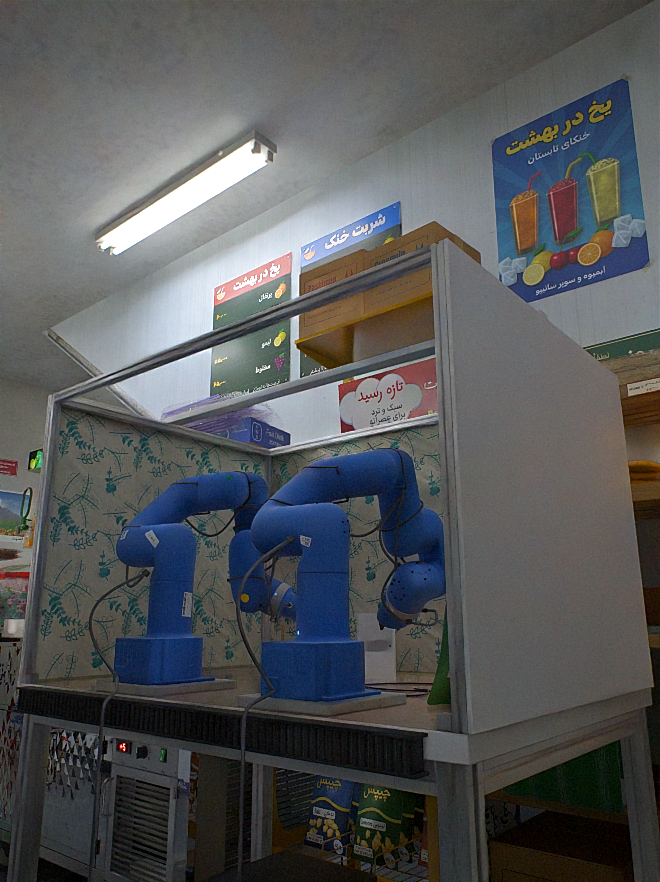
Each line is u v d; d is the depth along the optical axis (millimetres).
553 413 1084
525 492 950
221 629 1776
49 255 3841
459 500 804
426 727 790
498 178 2536
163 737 1071
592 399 1250
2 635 2761
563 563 1015
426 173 2775
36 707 1249
